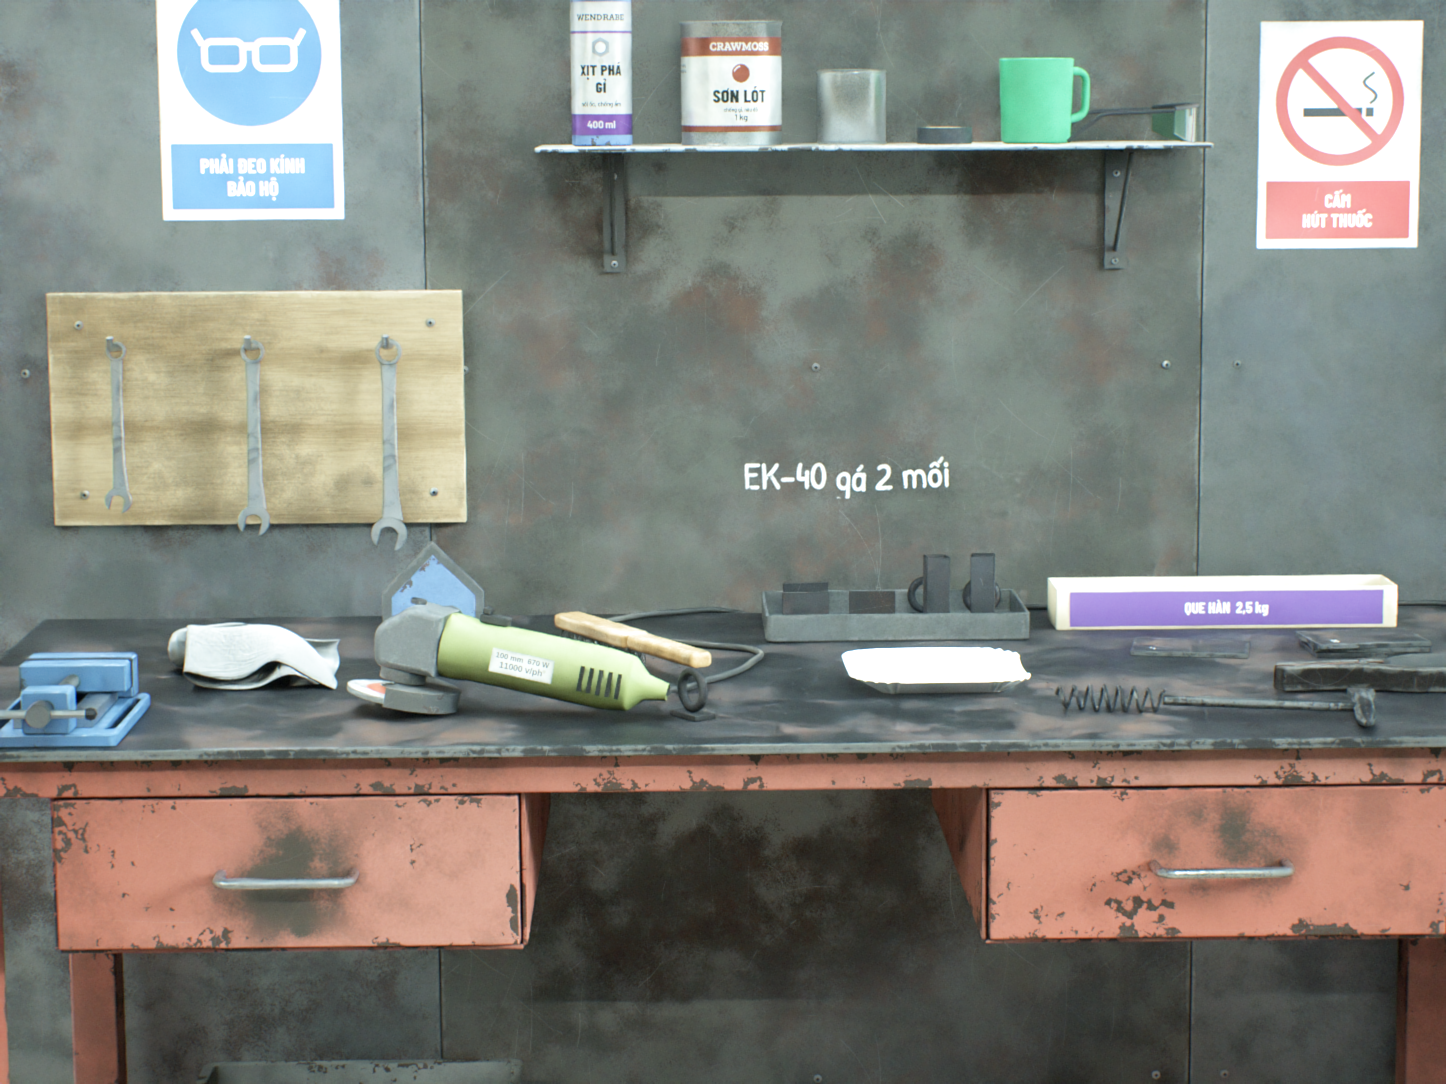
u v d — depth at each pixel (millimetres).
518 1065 3464
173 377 3446
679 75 3427
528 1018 3583
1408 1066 3478
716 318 3468
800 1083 3601
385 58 3418
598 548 3503
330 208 3440
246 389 3449
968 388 3485
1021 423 3493
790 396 3483
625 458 3489
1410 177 3460
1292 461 3505
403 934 2824
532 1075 3593
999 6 3424
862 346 3476
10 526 3486
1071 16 3427
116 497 3464
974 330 3476
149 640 3313
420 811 2808
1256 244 3468
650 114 3433
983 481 3501
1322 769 2820
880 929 3576
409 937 2825
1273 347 3486
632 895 3564
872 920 3574
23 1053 3576
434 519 3475
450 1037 3584
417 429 3460
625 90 3320
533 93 3427
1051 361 3483
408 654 2892
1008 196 3455
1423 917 2842
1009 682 2975
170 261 3446
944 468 3498
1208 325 3481
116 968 3438
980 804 2849
